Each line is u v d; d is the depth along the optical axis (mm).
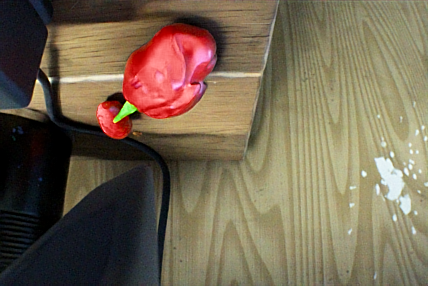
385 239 299
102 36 154
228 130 259
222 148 297
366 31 390
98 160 343
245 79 190
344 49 380
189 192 326
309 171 328
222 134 267
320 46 383
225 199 322
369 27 392
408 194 313
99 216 51
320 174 326
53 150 238
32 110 228
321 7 406
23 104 113
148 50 141
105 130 215
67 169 259
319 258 297
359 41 384
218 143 285
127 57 170
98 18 142
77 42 158
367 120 345
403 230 300
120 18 142
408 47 379
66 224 53
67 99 214
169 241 310
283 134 344
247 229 310
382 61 372
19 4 104
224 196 323
